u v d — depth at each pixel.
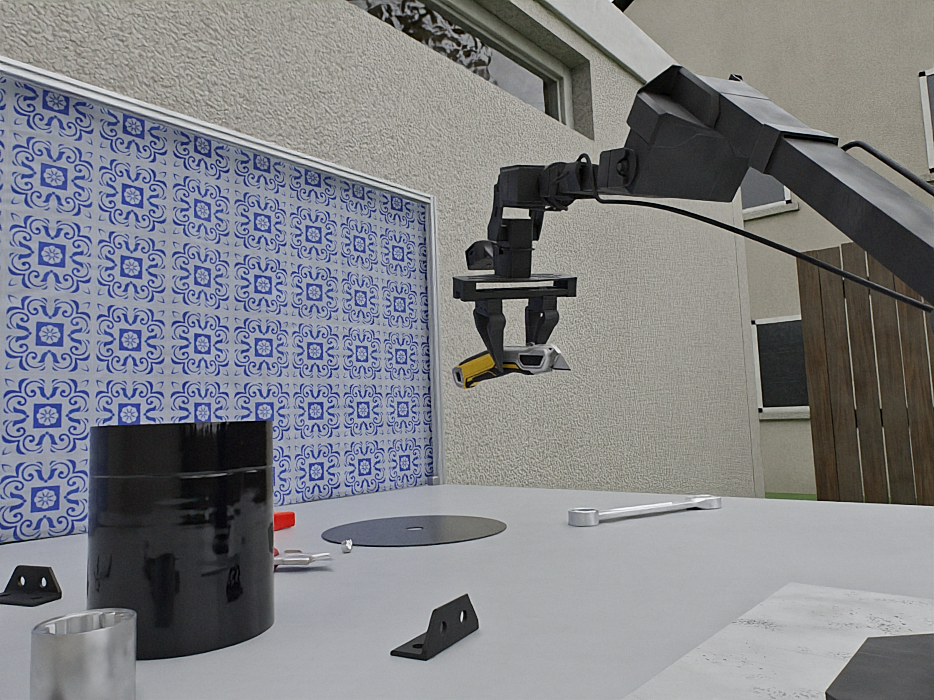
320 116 1.443
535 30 2.209
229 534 0.430
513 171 0.692
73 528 0.930
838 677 0.295
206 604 0.417
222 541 0.427
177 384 1.062
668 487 2.573
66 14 1.068
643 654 0.383
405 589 0.552
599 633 0.423
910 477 3.152
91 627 0.341
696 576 0.559
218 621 0.420
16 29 1.012
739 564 0.597
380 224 1.427
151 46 1.170
